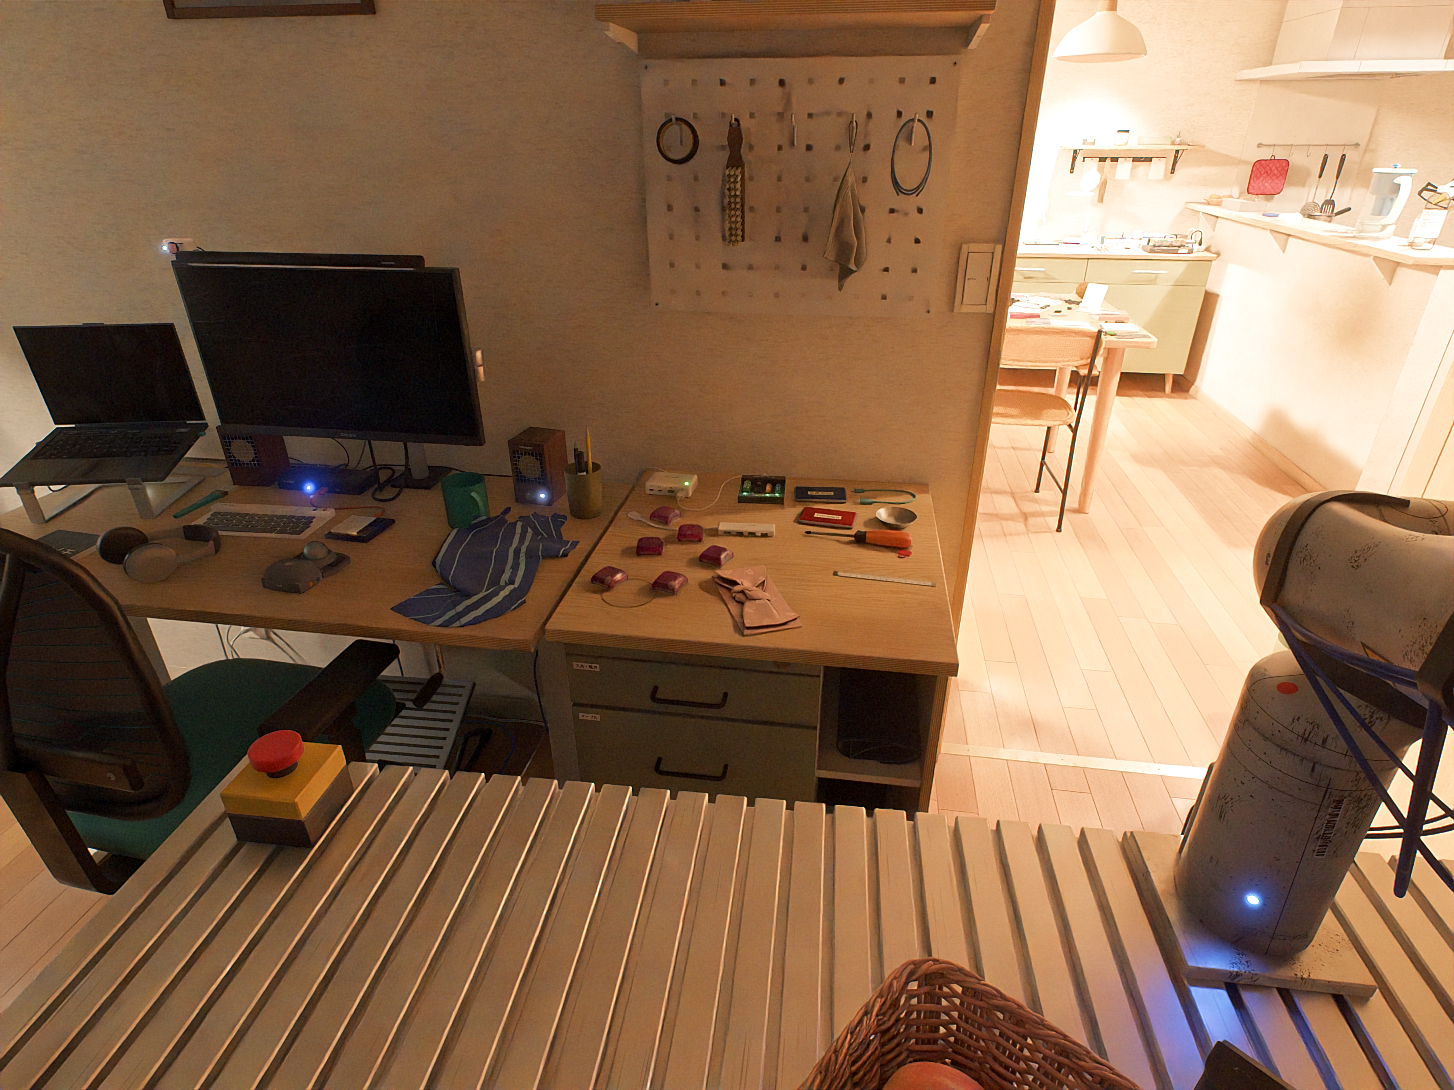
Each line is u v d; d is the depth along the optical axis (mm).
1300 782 505
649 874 653
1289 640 465
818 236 1458
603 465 1757
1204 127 4545
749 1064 514
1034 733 2077
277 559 1418
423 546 1460
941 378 1560
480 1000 552
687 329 1592
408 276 1374
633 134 1446
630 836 679
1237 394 4141
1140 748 2026
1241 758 536
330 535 1480
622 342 1624
